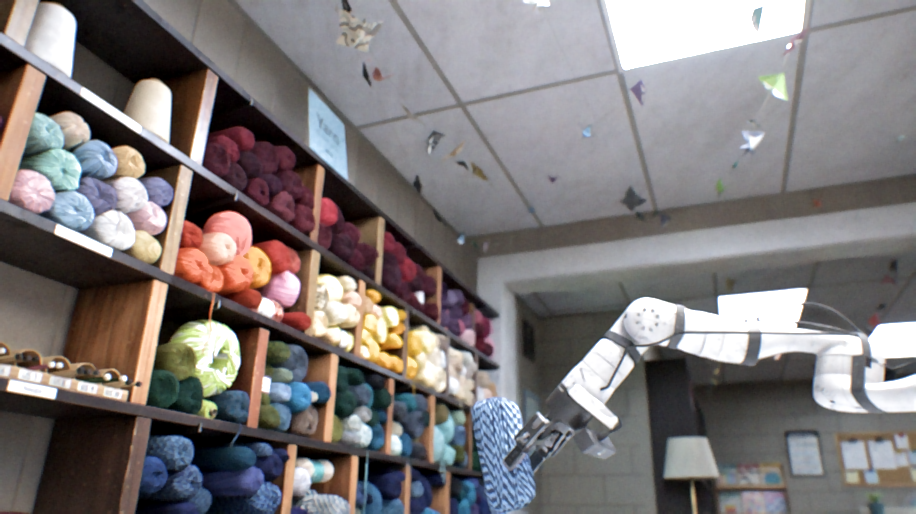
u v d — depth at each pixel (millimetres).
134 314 1329
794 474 7058
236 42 2062
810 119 2597
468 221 3560
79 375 1129
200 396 1423
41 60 1152
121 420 1269
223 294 1598
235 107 1717
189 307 1527
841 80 2362
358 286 2141
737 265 3282
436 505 2580
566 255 3487
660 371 4760
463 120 2653
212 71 1586
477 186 3182
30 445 1290
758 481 7101
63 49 1218
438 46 2237
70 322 1405
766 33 2129
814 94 2444
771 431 7294
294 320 1778
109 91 1576
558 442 1097
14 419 1267
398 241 2560
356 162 2718
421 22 2128
